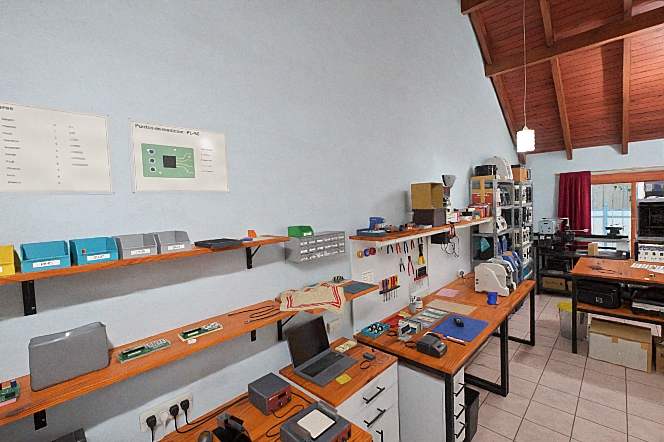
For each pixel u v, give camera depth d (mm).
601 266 3520
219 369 1541
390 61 2665
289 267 1864
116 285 1224
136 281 1275
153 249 1135
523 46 4230
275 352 1792
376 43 2512
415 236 2435
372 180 2482
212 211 1510
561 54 3907
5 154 999
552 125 5204
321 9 2050
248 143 1654
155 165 1321
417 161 3029
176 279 1389
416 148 3013
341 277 2213
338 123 2180
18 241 1024
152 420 1275
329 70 2109
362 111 2381
